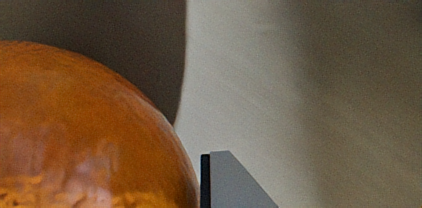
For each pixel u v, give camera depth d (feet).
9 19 0.546
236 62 0.592
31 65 0.406
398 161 0.642
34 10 0.549
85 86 0.415
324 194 0.632
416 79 0.630
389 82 0.625
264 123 0.607
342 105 0.620
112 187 0.390
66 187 0.371
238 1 0.582
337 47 0.608
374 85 0.623
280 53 0.598
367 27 0.611
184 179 0.452
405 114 0.635
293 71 0.604
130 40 0.569
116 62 0.570
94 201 0.379
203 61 0.585
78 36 0.560
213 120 0.597
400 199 0.650
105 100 0.418
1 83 0.385
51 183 0.367
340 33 0.607
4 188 0.355
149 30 0.571
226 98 0.596
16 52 0.415
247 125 0.604
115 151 0.400
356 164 0.634
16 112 0.376
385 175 0.642
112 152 0.399
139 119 0.433
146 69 0.576
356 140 0.629
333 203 0.636
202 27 0.580
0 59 0.402
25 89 0.388
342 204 0.638
